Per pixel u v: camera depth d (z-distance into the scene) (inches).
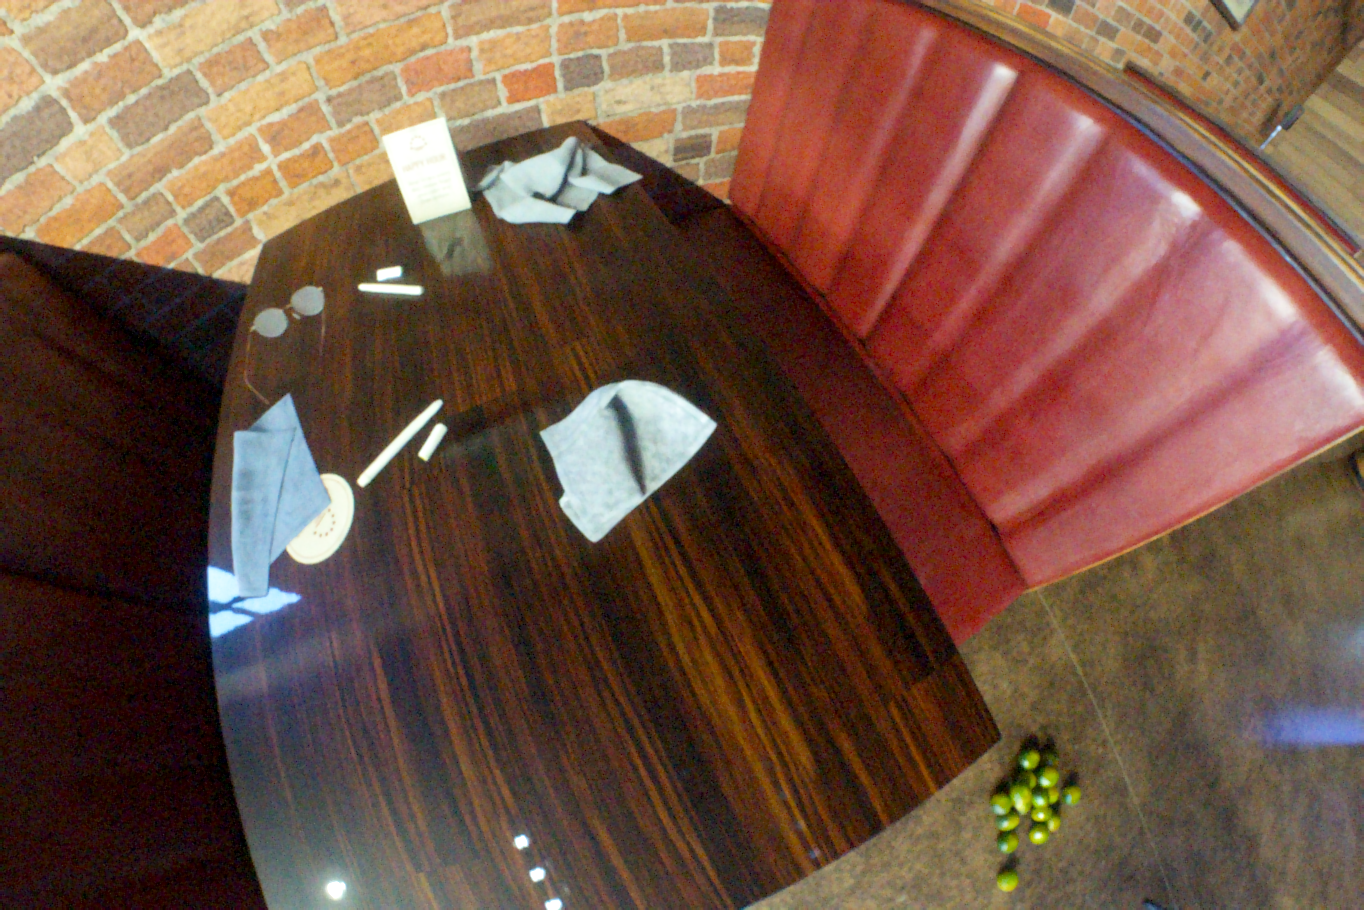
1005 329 21.63
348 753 11.41
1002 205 18.66
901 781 11.62
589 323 19.51
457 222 23.48
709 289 20.58
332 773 11.01
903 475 29.78
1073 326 17.81
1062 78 13.50
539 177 24.07
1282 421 9.08
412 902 9.32
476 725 12.30
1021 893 27.92
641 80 29.18
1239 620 38.90
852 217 29.27
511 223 23.17
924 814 33.34
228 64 13.72
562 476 15.33
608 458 15.45
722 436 17.04
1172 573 43.17
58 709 9.31
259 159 19.79
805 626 13.98
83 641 12.11
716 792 11.67
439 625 13.67
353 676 12.63
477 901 9.64
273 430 16.90
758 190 37.70
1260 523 46.19
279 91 17.11
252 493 15.26
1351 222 63.52
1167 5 27.53
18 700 7.62
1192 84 43.55
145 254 18.53
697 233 40.77
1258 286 8.72
